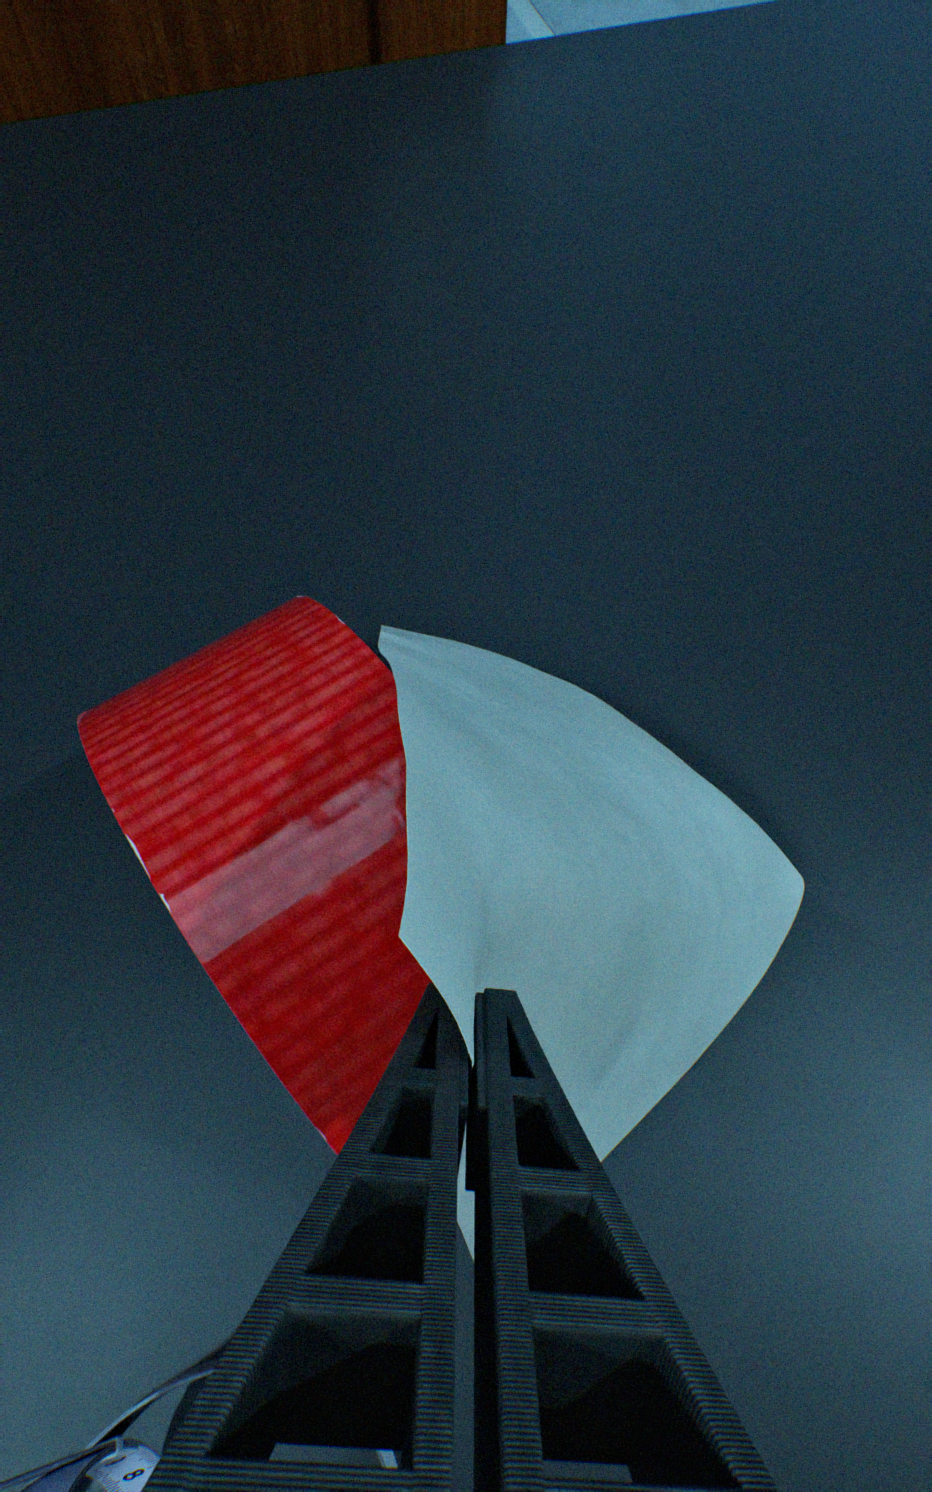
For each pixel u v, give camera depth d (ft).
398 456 1.071
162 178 1.312
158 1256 0.683
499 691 0.685
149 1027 0.760
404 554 1.003
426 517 1.029
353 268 1.230
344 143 1.366
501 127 1.398
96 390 1.107
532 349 1.165
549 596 0.982
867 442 1.105
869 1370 0.662
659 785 0.681
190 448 1.067
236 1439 0.168
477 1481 0.188
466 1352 0.660
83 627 0.945
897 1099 0.751
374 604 0.970
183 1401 0.642
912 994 0.792
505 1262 0.202
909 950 0.810
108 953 0.788
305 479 1.050
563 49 1.511
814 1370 0.661
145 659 0.929
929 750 0.907
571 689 0.808
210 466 1.055
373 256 1.243
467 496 1.045
